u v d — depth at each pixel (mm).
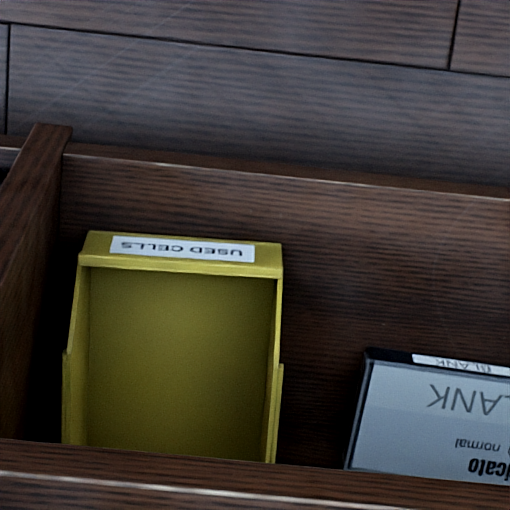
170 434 698
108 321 670
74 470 386
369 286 665
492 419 680
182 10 728
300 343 679
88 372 682
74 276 662
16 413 564
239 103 751
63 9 727
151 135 758
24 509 386
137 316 669
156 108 752
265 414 656
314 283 665
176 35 733
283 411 695
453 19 731
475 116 754
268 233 653
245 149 762
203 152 763
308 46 736
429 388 672
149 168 639
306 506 387
